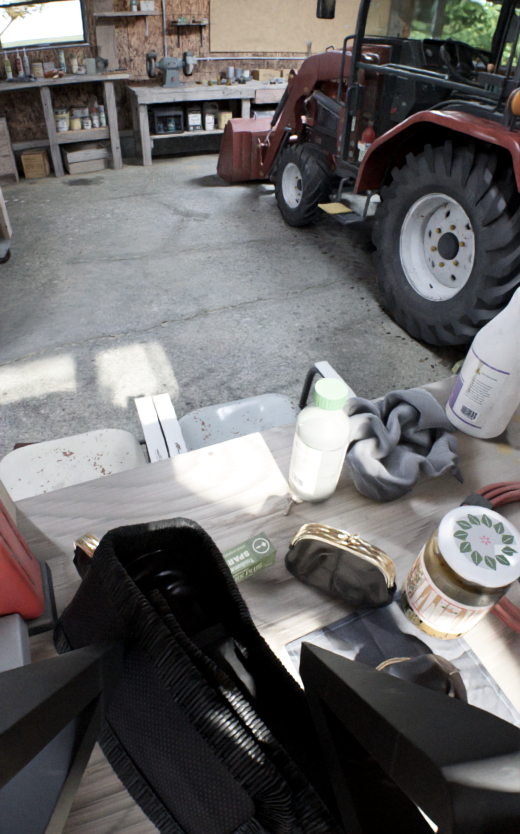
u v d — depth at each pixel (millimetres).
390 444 545
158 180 4580
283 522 501
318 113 3466
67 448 1324
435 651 398
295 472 503
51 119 4311
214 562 159
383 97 2740
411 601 398
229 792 102
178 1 4448
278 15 4864
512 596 438
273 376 2273
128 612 125
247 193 4307
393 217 2423
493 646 402
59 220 3759
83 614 138
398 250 2490
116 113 4939
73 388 2175
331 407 433
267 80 5176
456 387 597
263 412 1450
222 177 4622
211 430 1391
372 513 511
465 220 2138
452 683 348
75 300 2780
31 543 473
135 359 2352
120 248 3342
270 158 4097
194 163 5071
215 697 109
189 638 123
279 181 3687
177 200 4129
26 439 1926
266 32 4950
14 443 1907
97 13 4067
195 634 134
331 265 3199
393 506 519
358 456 536
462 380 580
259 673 133
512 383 529
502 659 392
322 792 107
